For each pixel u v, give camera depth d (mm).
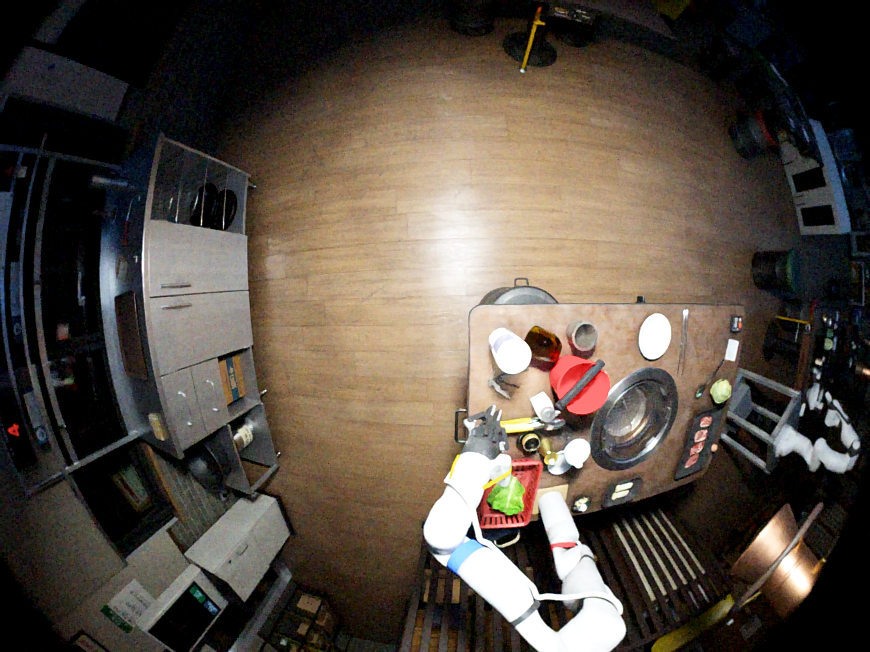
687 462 646
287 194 1495
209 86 1265
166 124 1030
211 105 1369
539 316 696
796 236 758
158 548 811
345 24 1262
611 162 1188
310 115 1407
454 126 1306
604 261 1283
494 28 1136
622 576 814
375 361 1543
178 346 968
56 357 537
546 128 1225
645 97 1037
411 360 1511
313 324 1572
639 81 1017
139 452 990
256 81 1418
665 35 400
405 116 1334
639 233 1220
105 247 773
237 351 1553
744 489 1156
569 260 1317
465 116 1287
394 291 1476
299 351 1609
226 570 1023
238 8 1069
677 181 1106
